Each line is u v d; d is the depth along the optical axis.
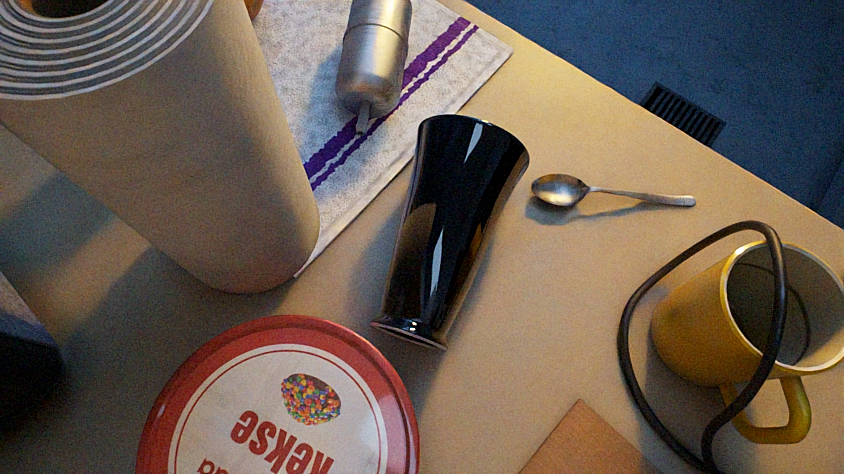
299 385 0.285
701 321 0.305
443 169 0.335
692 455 0.338
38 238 0.387
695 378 0.345
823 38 1.678
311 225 0.362
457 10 0.484
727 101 1.568
